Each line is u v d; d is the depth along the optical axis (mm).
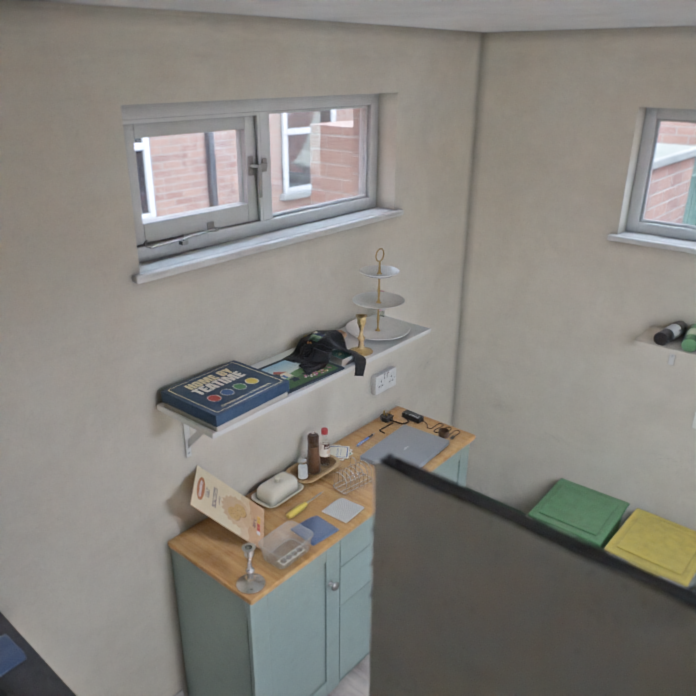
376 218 2598
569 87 2700
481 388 3422
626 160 2638
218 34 1880
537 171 2892
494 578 774
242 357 2285
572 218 2851
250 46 1973
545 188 2890
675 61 2426
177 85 1824
